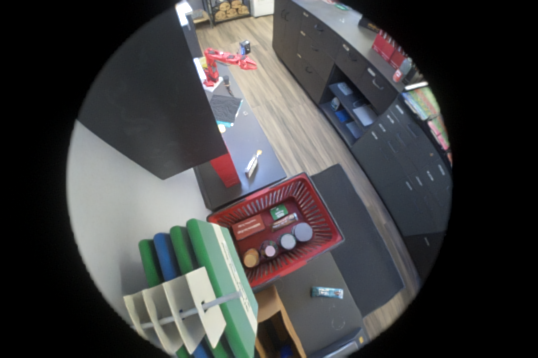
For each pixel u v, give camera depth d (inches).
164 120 11.29
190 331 4.89
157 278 6.67
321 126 81.70
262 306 22.07
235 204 24.57
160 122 11.27
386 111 48.58
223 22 116.68
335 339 25.51
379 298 56.12
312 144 78.46
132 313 4.65
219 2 103.43
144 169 14.77
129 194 11.21
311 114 84.18
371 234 64.27
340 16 55.52
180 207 19.77
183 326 4.70
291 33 74.27
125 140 11.08
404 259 60.65
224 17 112.16
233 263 10.82
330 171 73.43
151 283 6.45
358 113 65.08
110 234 8.07
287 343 25.71
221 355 5.54
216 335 4.81
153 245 7.44
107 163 9.94
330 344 25.25
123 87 7.98
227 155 23.75
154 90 9.07
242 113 41.44
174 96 10.05
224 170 27.39
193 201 25.77
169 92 9.65
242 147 38.29
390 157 54.16
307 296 28.29
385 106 48.07
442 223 41.00
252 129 39.82
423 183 45.07
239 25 114.10
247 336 6.71
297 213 32.99
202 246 7.00
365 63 47.56
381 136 54.44
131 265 8.63
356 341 23.24
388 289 56.99
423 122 38.40
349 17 55.75
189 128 13.05
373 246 62.81
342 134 75.47
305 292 28.52
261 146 38.27
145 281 9.12
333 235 24.13
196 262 7.44
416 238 53.61
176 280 5.67
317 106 85.86
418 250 53.79
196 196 28.56
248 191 34.86
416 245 54.33
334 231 23.82
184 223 18.97
